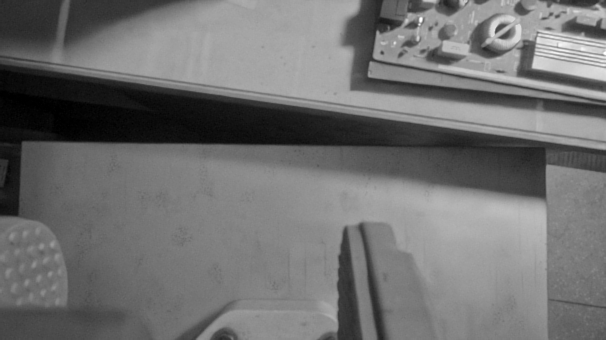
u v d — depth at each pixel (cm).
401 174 47.5
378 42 38.1
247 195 47.6
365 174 47.6
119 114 107.7
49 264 11.3
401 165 47.6
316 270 47.2
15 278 10.1
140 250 47.5
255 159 47.8
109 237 47.6
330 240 47.3
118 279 47.4
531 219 47.2
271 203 47.6
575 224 117.2
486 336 46.7
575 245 117.0
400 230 47.3
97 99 75.5
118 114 107.7
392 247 9.3
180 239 47.5
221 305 47.1
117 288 47.3
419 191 47.4
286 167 47.7
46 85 75.7
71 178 47.9
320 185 47.6
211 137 107.4
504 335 46.7
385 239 9.5
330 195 47.5
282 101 39.4
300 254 47.3
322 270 47.2
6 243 9.8
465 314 46.8
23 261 10.4
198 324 47.1
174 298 47.2
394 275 8.4
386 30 37.9
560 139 39.0
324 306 44.9
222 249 47.4
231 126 79.8
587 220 117.3
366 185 47.5
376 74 38.3
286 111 56.1
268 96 40.0
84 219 47.7
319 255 47.3
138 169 47.9
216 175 47.7
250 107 57.0
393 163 47.6
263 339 42.4
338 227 47.4
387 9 37.0
